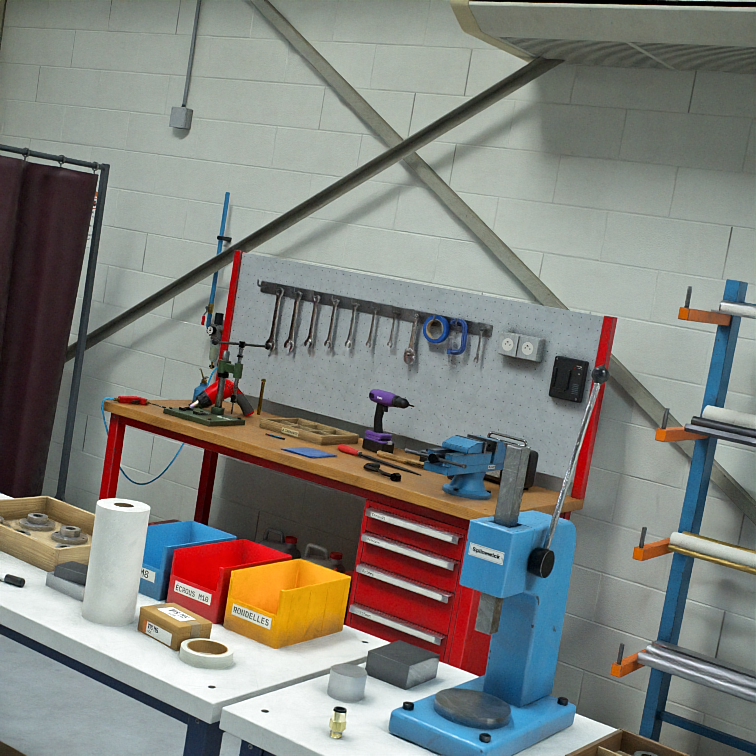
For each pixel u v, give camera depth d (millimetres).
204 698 2201
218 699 2206
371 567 4379
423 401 5041
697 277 4599
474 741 2088
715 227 4561
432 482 4487
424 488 4343
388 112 5402
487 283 5113
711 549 4046
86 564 2852
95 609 2500
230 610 2589
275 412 5762
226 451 4783
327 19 5597
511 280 5049
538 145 4981
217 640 2519
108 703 4272
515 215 5039
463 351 4895
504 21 4381
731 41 3970
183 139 6105
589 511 4845
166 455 6162
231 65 5927
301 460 4526
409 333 5082
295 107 5701
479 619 2190
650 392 4703
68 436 5996
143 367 6257
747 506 4436
